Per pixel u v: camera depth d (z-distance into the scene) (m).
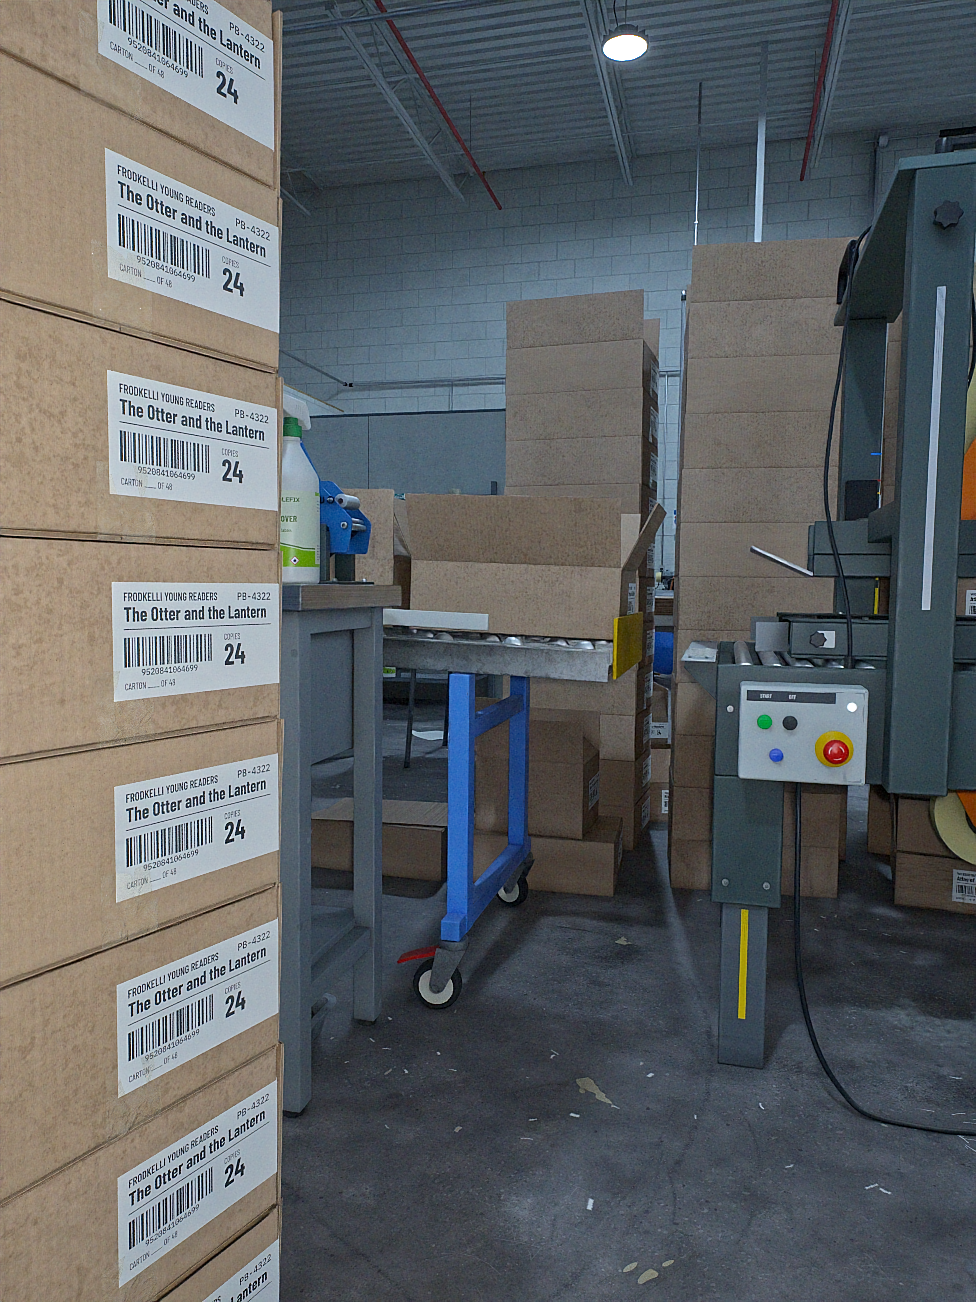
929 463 1.450
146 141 0.662
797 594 2.514
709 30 7.747
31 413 0.602
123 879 0.679
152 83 0.668
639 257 10.037
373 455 6.841
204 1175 0.764
